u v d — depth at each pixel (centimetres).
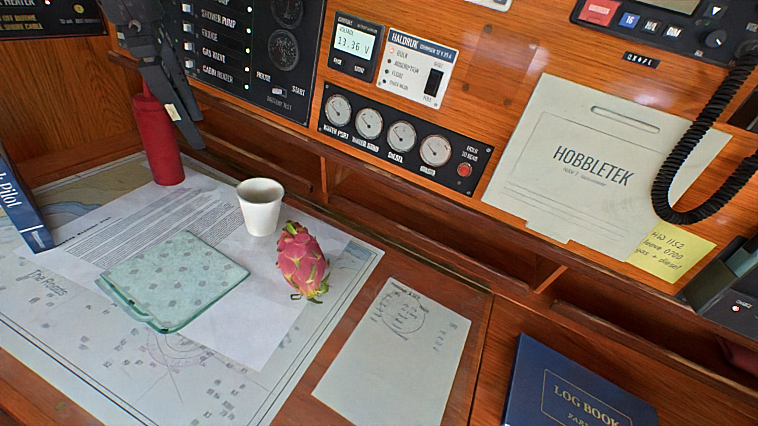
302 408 39.0
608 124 36.6
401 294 56.0
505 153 42.2
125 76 70.5
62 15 57.1
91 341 39.4
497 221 48.7
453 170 48.5
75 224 51.8
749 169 33.7
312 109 53.9
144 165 67.2
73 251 48.0
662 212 36.6
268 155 81.0
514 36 39.1
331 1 45.7
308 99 53.0
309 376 42.0
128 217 55.3
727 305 37.6
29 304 41.1
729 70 33.3
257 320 46.1
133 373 37.8
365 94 49.3
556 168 40.4
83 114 66.3
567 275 70.7
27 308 40.7
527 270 68.9
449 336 51.6
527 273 68.1
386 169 53.1
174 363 39.6
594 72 37.6
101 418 34.0
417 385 44.3
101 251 49.1
